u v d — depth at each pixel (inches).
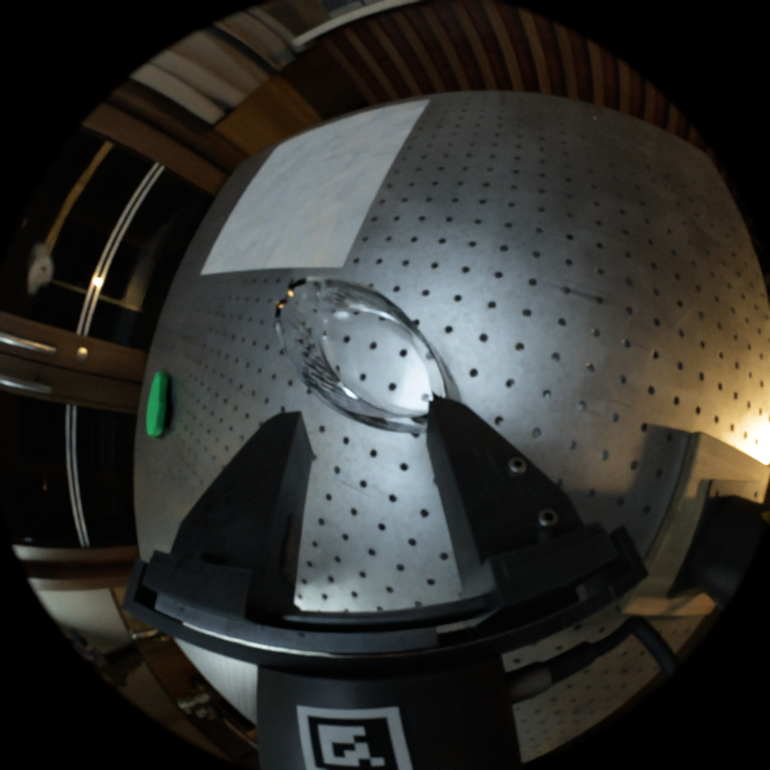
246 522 2.57
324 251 9.98
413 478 7.19
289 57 13.62
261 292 11.39
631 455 4.76
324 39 9.46
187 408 13.31
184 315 15.73
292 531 3.10
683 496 3.37
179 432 13.59
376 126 10.62
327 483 8.33
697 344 3.91
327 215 10.39
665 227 4.32
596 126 5.23
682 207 3.72
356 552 7.55
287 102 22.84
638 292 5.00
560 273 6.14
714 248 3.11
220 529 2.45
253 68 12.78
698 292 3.82
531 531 2.32
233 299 12.51
